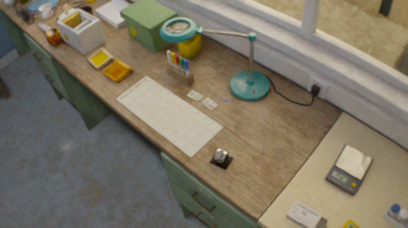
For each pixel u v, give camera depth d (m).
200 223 1.975
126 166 2.259
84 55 1.679
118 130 2.463
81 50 1.673
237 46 1.526
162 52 1.644
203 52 1.626
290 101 1.395
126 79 1.536
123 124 2.497
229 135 1.304
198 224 1.972
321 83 1.282
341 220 1.047
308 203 1.100
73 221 1.999
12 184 2.182
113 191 2.138
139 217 2.015
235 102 1.410
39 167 2.275
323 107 1.368
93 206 2.069
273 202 1.115
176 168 1.371
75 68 1.617
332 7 3.401
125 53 1.660
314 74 1.305
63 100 2.700
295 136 1.283
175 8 1.666
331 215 1.063
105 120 2.531
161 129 1.336
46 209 2.054
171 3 1.695
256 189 1.150
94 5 2.011
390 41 3.010
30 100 2.731
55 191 2.144
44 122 2.554
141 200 2.091
